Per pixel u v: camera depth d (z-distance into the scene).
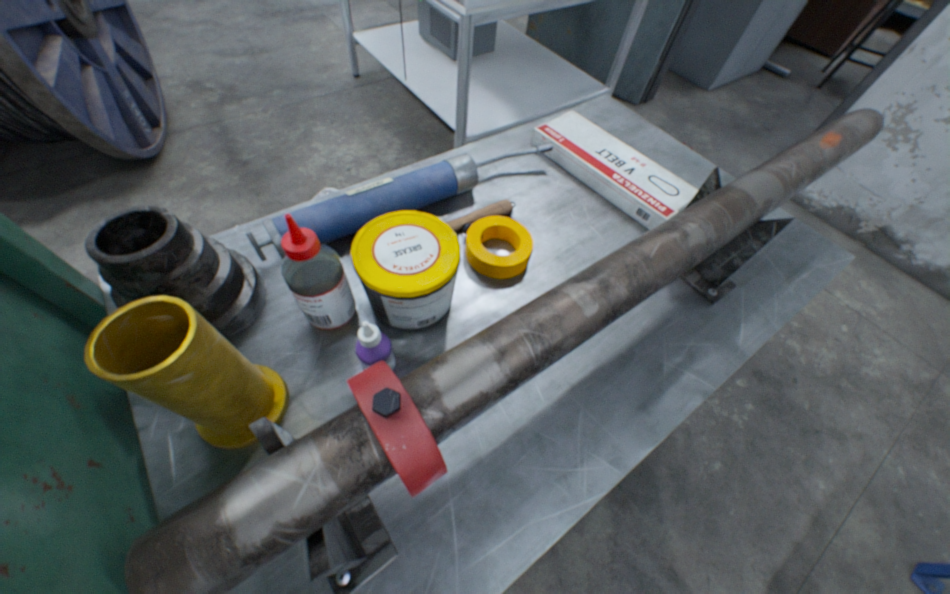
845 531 1.137
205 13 2.681
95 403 0.401
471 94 1.922
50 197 1.613
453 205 0.610
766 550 1.092
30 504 0.275
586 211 0.628
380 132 2.064
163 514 0.348
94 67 1.468
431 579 0.338
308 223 0.493
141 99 1.782
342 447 0.241
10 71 1.116
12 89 1.240
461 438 0.408
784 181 0.448
